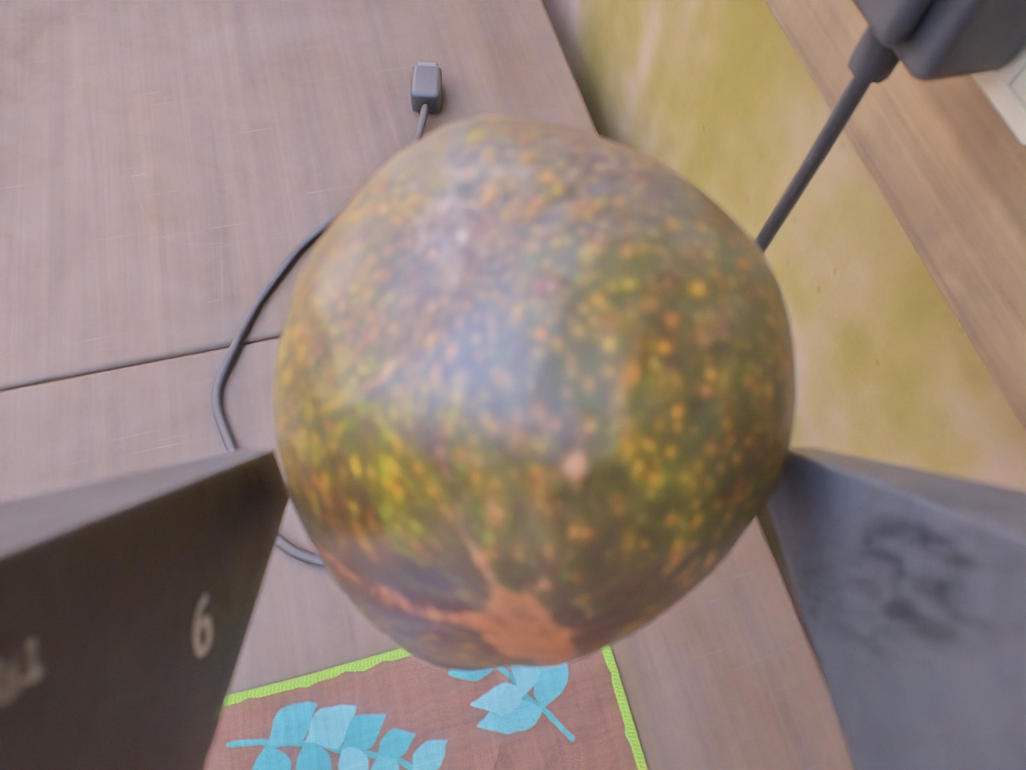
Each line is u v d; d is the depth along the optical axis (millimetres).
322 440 88
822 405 332
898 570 75
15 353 373
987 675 60
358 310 84
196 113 449
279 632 321
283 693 309
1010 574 57
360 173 435
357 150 443
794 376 92
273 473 110
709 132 380
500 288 77
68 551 61
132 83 458
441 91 457
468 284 79
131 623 70
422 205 84
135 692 71
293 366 91
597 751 306
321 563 331
